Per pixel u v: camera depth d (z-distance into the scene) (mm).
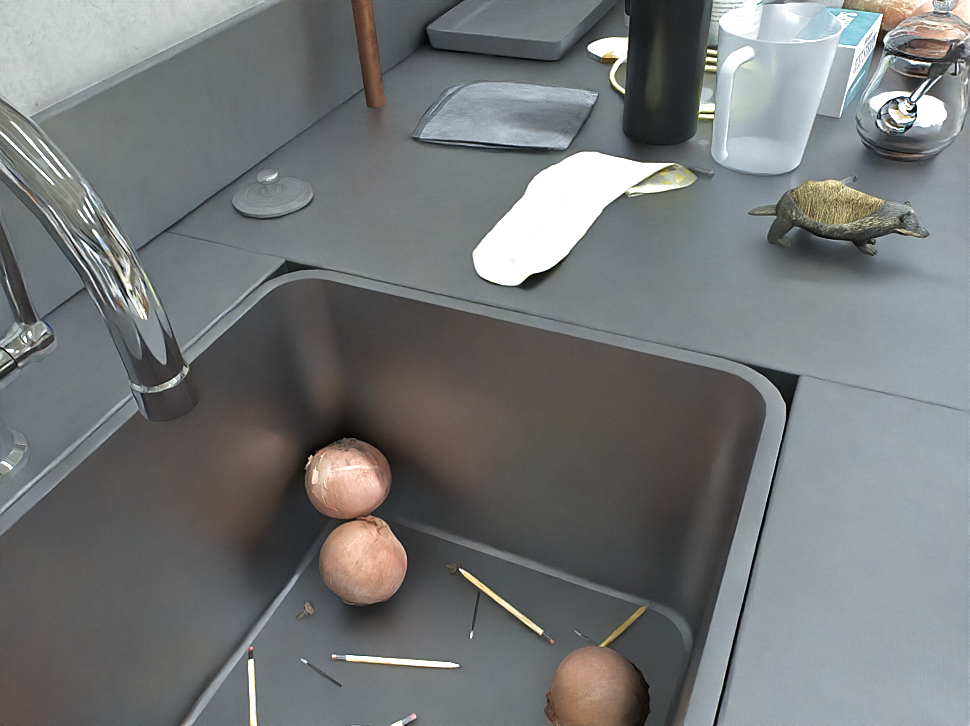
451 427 675
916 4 938
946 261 612
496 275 618
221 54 713
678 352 546
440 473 717
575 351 574
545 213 690
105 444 508
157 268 655
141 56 655
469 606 705
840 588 400
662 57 730
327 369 692
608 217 684
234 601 665
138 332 319
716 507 595
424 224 690
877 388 509
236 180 769
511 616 695
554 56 960
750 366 536
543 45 954
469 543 754
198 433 585
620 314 580
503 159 777
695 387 548
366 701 643
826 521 432
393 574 680
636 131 786
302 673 664
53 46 582
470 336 607
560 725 582
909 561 410
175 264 659
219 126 731
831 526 429
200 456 592
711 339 553
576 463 639
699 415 561
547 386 604
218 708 644
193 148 709
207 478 604
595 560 698
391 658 666
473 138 801
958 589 397
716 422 557
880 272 605
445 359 632
